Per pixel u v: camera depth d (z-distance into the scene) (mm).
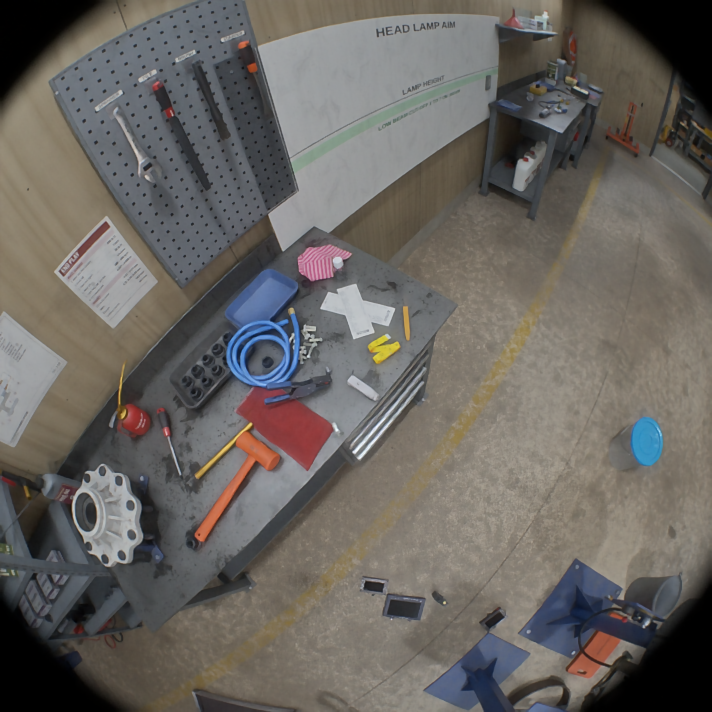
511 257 2223
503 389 1792
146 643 1202
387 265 1197
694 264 1989
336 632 1278
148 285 901
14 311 552
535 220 2385
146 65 461
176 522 850
